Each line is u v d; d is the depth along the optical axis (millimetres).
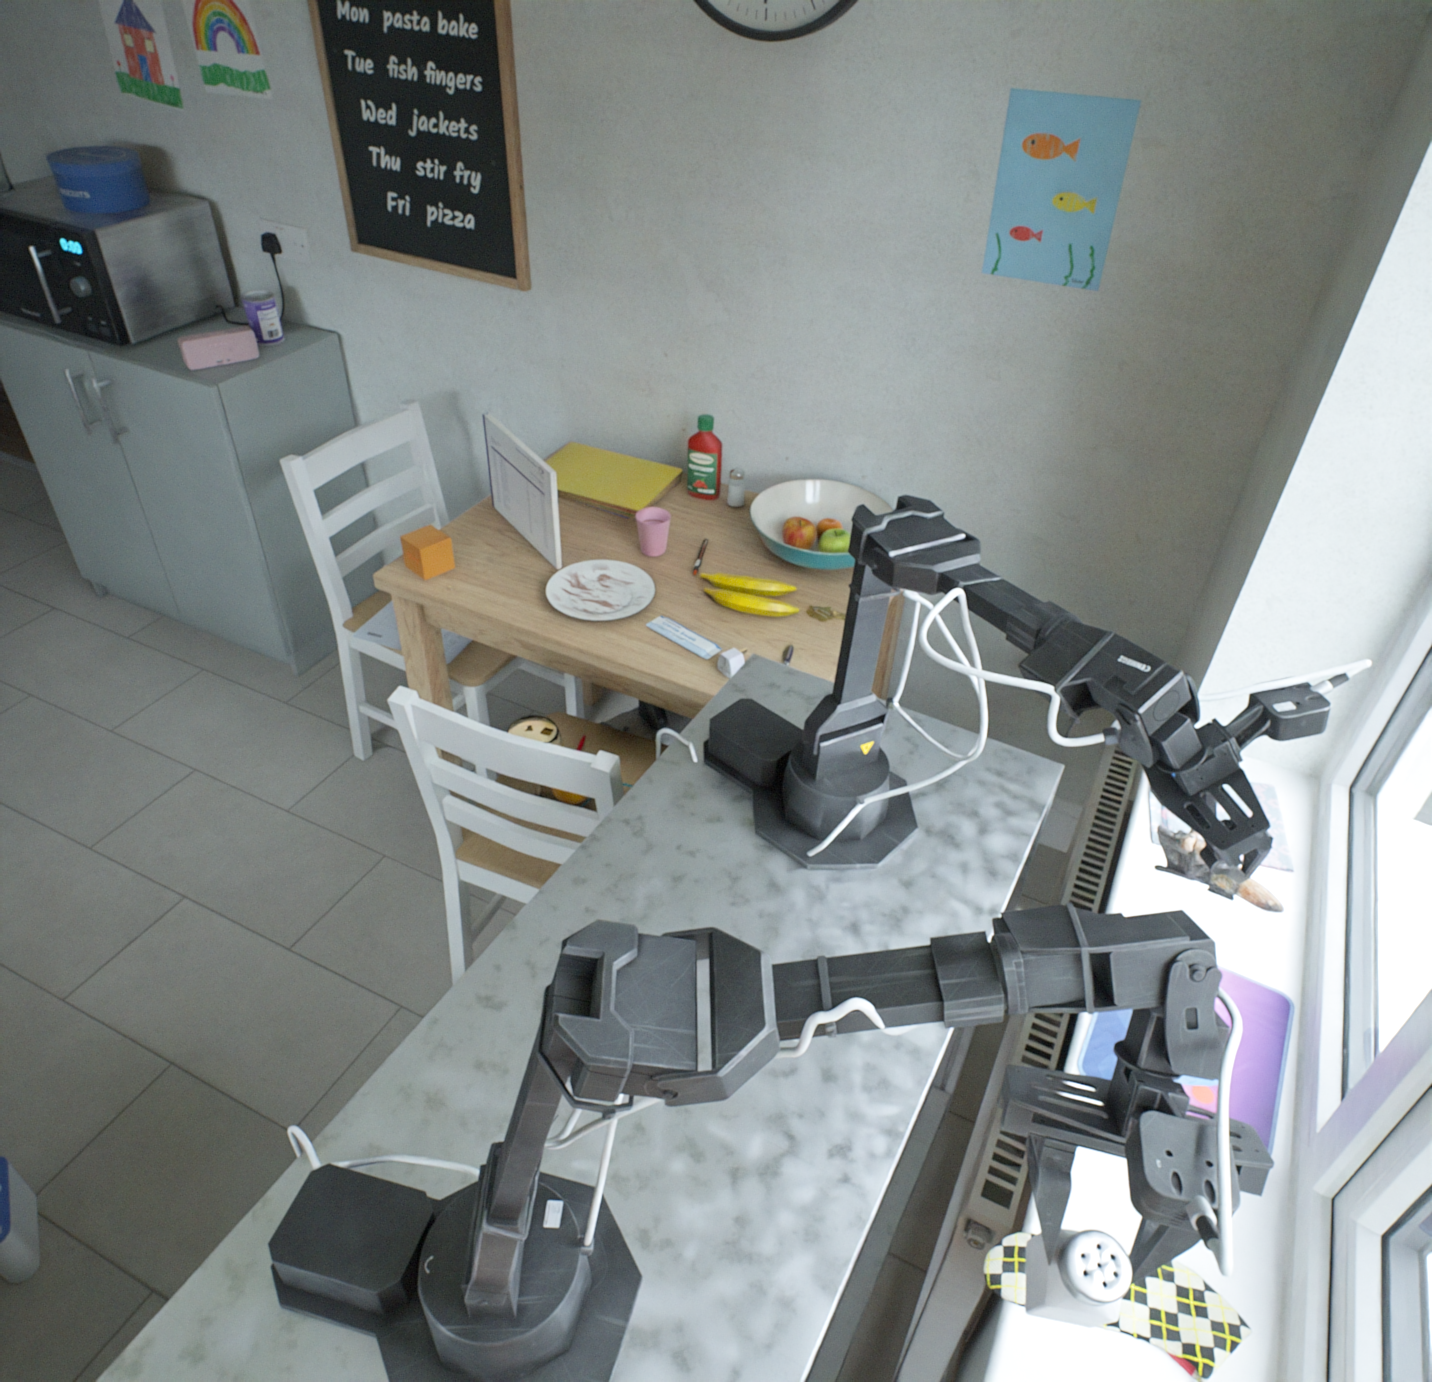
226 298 2686
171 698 2812
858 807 1225
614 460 2371
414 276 2465
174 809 2499
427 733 1610
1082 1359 828
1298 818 1325
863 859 1249
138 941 2201
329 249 2532
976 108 1753
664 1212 922
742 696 1492
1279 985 1121
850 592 1107
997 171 1792
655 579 2039
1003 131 1754
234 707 2797
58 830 2428
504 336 2446
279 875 2360
